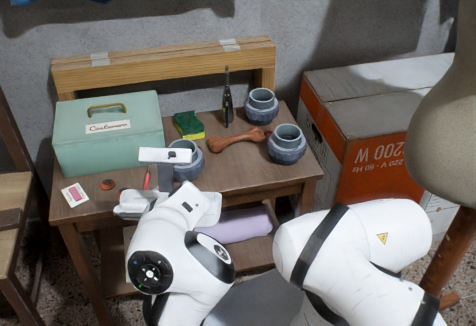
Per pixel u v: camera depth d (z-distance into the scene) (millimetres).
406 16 1504
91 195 1083
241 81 1520
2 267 1126
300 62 1526
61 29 1257
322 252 612
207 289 668
